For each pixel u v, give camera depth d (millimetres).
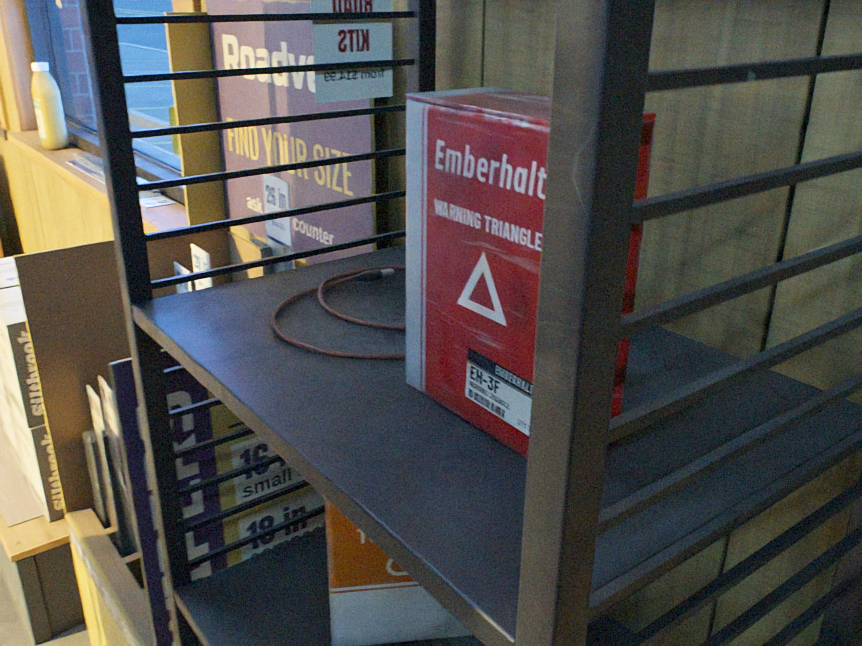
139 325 707
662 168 661
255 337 646
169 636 981
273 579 853
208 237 1313
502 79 786
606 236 264
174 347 641
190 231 734
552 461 299
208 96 1240
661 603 779
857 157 371
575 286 269
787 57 558
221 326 666
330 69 768
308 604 819
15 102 2515
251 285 756
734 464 480
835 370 583
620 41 239
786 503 641
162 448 777
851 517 553
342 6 761
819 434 513
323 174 1035
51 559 1752
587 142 250
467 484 459
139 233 697
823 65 328
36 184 2607
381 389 565
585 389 284
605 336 281
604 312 276
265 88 1108
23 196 2820
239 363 602
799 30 547
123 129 661
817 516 490
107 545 1242
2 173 3040
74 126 2422
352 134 958
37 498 1841
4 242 3372
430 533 418
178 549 825
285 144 1099
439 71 859
